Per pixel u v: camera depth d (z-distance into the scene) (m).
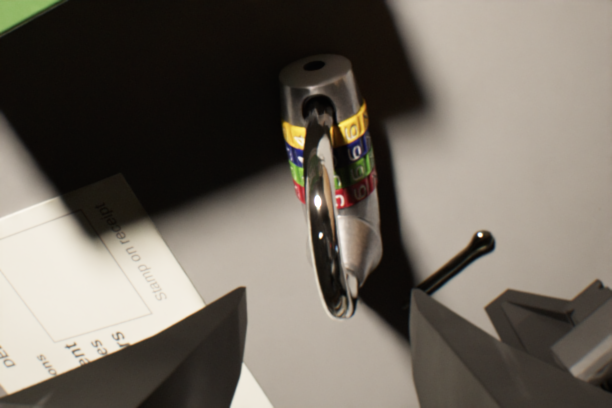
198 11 0.261
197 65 0.269
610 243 0.274
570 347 0.142
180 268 0.304
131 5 0.263
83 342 0.328
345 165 0.247
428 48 0.255
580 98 0.254
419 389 0.166
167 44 0.267
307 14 0.256
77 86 0.279
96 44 0.271
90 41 0.271
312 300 0.303
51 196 0.300
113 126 0.283
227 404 0.168
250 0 0.257
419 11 0.250
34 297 0.321
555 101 0.255
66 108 0.283
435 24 0.251
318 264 0.210
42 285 0.318
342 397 0.322
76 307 0.320
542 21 0.245
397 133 0.269
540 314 0.242
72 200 0.298
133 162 0.288
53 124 0.287
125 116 0.281
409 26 0.253
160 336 0.152
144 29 0.266
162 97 0.276
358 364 0.314
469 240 0.282
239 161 0.282
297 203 0.286
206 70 0.269
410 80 0.260
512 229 0.278
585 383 0.119
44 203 0.301
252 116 0.274
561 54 0.249
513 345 0.233
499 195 0.273
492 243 0.281
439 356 0.149
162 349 0.144
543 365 0.129
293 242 0.293
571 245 0.277
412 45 0.255
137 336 0.322
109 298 0.315
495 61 0.253
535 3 0.243
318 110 0.236
